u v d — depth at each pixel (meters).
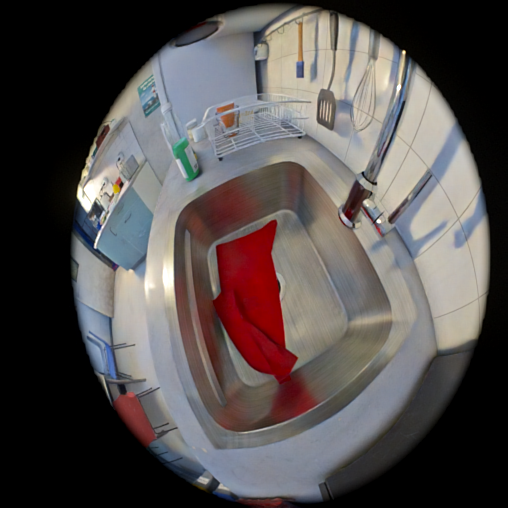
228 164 0.288
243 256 0.355
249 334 0.251
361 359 0.142
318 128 0.316
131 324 0.773
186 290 0.198
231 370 0.224
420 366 0.091
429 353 0.094
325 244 0.308
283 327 0.287
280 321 0.292
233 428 0.090
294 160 0.284
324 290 0.321
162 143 0.712
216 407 0.114
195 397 0.099
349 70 0.101
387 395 0.091
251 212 0.366
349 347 0.203
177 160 0.208
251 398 0.179
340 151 0.289
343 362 0.170
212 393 0.129
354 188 0.159
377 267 0.176
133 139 0.362
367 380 0.111
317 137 0.343
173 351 0.123
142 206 0.705
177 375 0.109
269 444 0.077
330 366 0.183
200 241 0.318
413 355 0.108
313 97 0.251
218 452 0.055
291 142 0.334
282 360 0.246
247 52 0.218
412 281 0.164
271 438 0.083
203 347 0.171
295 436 0.085
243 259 0.351
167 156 0.869
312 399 0.122
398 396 0.082
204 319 0.223
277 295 0.314
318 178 0.255
